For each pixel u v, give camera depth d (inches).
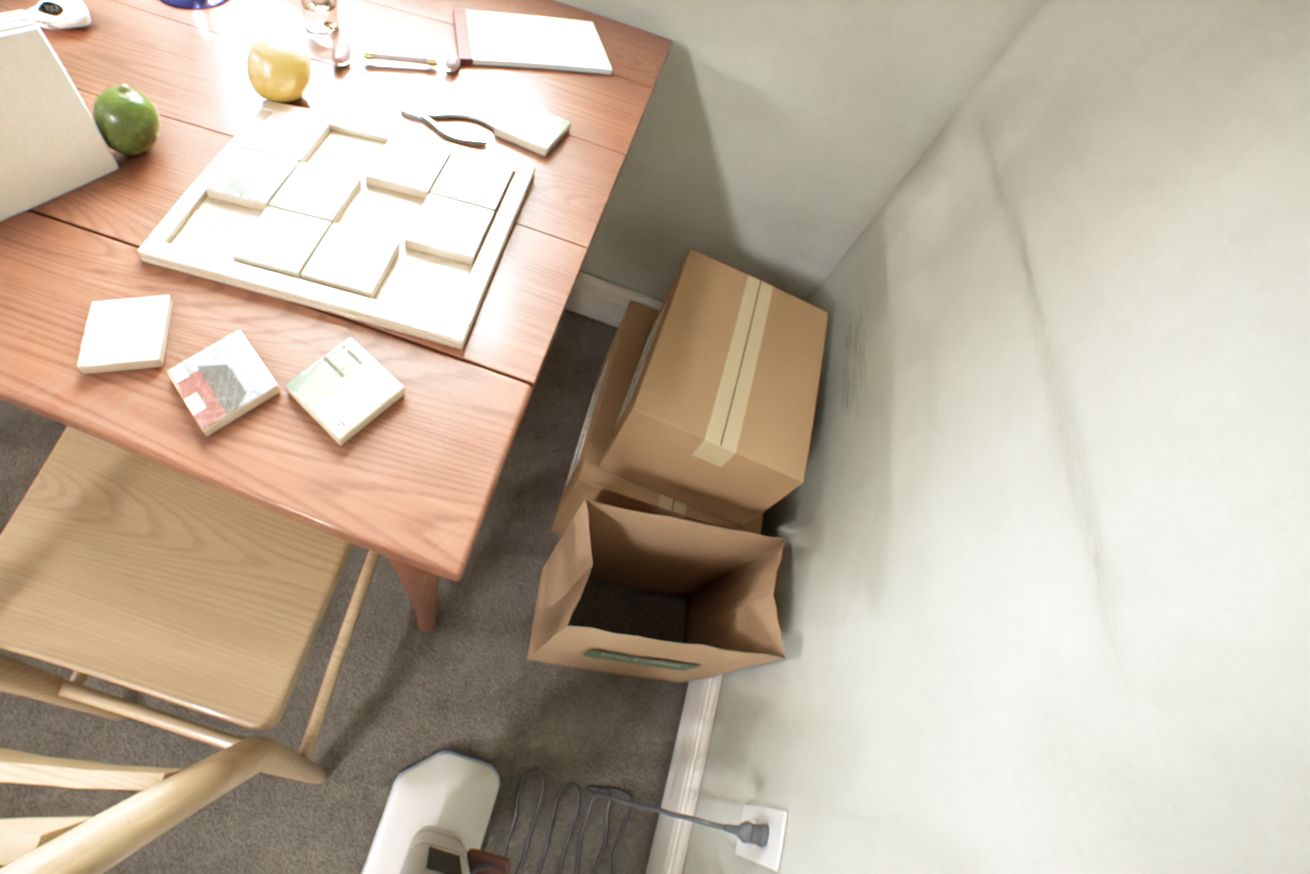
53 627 21.75
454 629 42.09
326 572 25.59
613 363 42.65
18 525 23.16
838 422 36.28
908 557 24.77
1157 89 18.25
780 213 42.55
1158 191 17.04
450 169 21.28
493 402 17.87
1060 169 21.86
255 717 22.17
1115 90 20.05
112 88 17.67
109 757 33.10
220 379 15.85
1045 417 19.27
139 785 14.94
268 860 32.61
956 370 25.63
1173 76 17.80
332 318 18.04
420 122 23.19
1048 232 21.67
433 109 23.76
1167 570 13.42
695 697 41.27
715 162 40.57
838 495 33.17
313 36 24.87
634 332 44.36
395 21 26.64
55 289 16.39
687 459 34.09
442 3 28.27
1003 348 22.69
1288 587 11.14
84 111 16.92
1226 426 13.16
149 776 15.10
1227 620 11.90
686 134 39.33
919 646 21.89
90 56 21.50
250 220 18.92
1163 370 15.19
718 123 37.93
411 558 15.33
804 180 39.61
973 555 20.76
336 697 38.14
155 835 13.40
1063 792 13.97
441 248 19.41
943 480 24.15
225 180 18.98
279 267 17.77
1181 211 16.07
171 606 23.30
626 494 38.15
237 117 21.41
